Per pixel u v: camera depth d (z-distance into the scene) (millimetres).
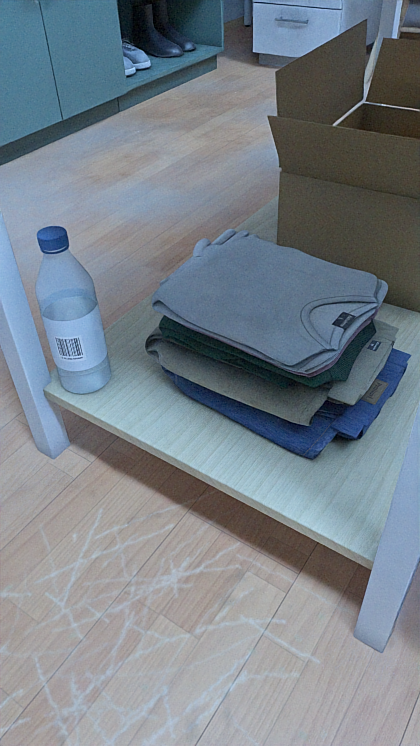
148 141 2064
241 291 809
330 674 713
